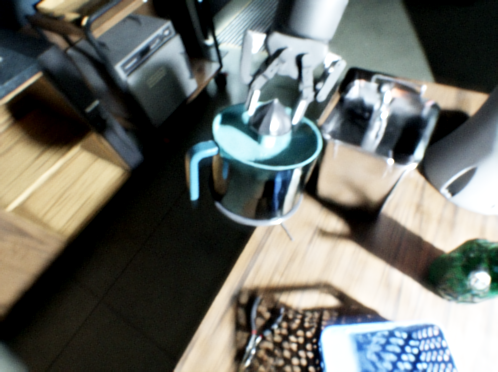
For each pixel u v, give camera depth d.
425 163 0.725
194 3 2.247
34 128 1.397
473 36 2.142
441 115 0.818
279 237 0.675
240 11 2.805
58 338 1.313
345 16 2.516
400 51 2.152
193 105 2.106
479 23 2.221
